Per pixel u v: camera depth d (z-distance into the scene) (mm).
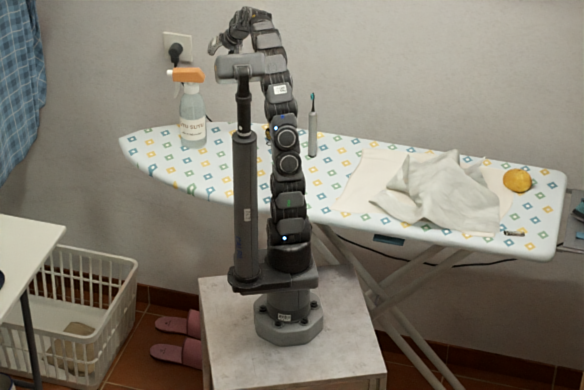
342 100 3338
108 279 3980
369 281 3241
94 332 3515
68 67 3538
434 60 3187
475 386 3696
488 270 3533
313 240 3119
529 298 3550
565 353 3631
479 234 2838
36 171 3808
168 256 3859
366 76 3273
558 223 2882
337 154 3103
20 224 3124
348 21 3192
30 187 3855
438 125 3298
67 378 3649
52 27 3472
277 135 2558
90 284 3873
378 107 3319
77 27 3447
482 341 3695
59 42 3495
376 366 2728
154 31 3382
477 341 3701
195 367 3742
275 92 2548
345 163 3071
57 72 3560
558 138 3217
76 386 3665
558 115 3177
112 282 3982
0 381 3245
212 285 2949
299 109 3395
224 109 3468
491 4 3050
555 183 3006
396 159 3085
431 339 3748
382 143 3145
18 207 3920
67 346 3809
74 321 3916
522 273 3505
